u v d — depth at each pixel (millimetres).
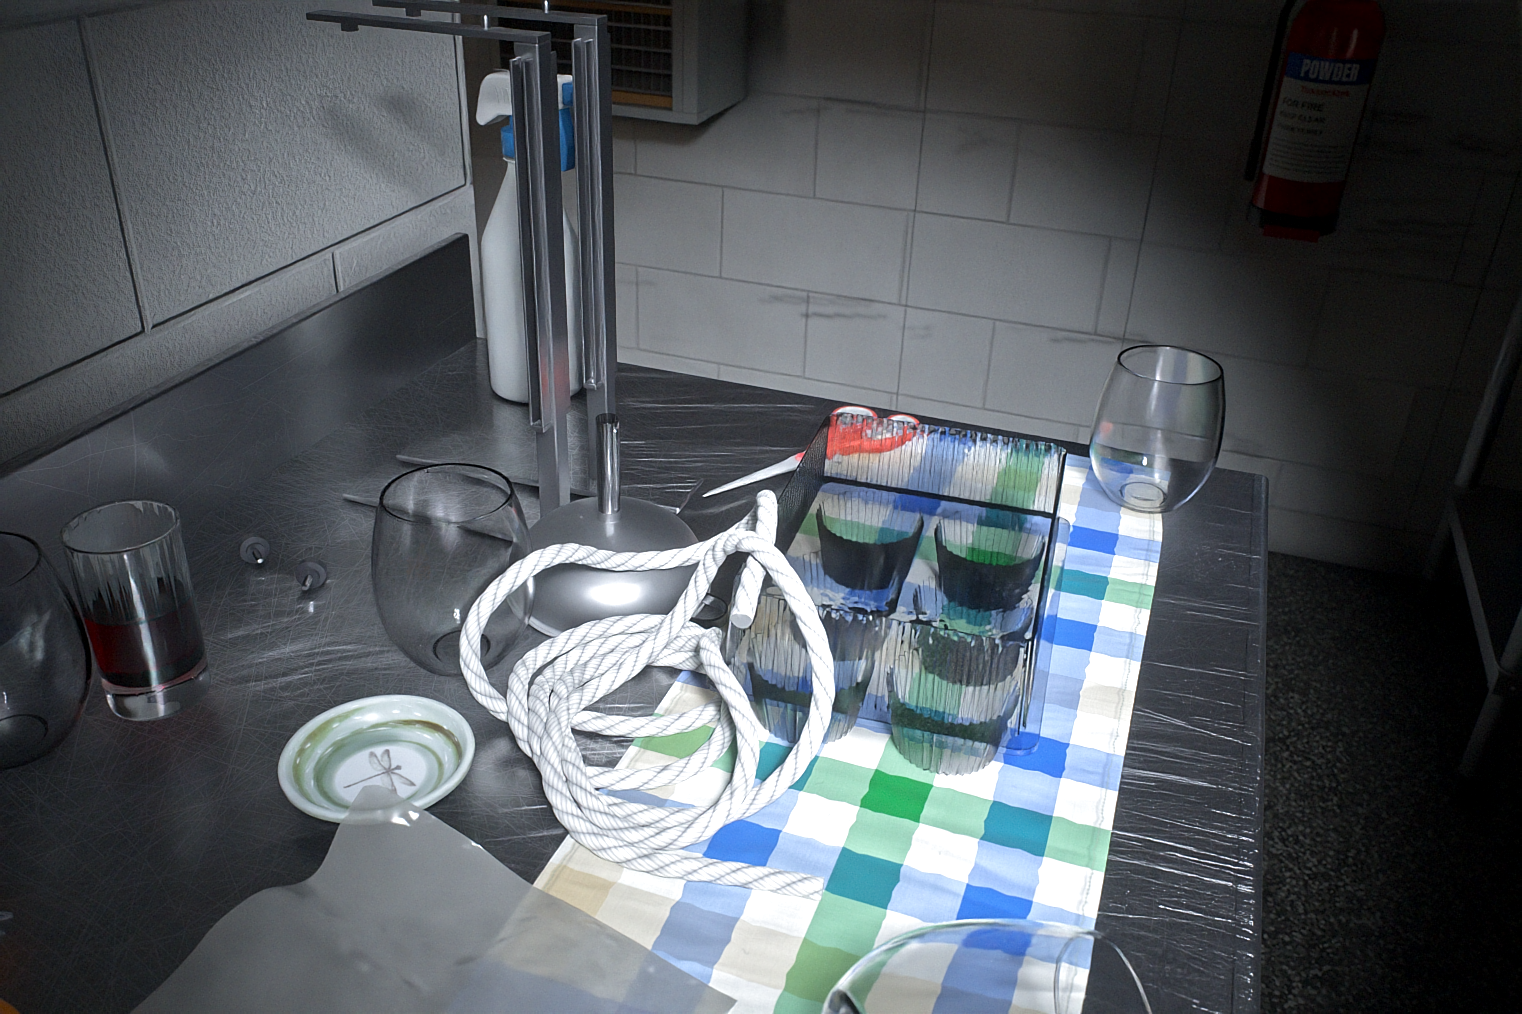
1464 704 2224
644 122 2719
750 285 2806
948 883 612
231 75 878
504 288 1024
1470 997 1671
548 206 772
